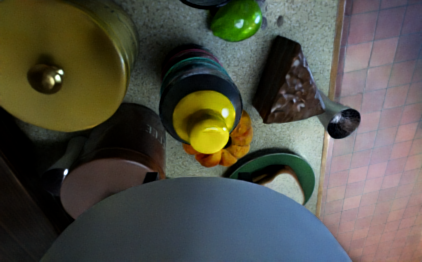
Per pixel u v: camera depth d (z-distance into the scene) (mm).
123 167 238
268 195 58
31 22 168
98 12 200
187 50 284
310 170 441
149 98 348
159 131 327
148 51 317
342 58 1358
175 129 220
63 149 366
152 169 246
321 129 423
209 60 253
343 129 344
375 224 2208
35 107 197
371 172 1857
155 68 329
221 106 208
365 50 1356
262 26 324
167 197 52
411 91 1543
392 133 1694
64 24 172
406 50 1395
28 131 344
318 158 456
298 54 279
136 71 327
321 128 422
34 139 352
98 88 197
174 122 215
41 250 323
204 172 430
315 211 532
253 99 371
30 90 190
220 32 283
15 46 174
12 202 279
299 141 429
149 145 277
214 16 284
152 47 315
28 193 278
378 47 1359
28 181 278
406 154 1820
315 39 343
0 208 280
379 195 2011
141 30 303
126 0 285
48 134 351
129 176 244
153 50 317
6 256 319
